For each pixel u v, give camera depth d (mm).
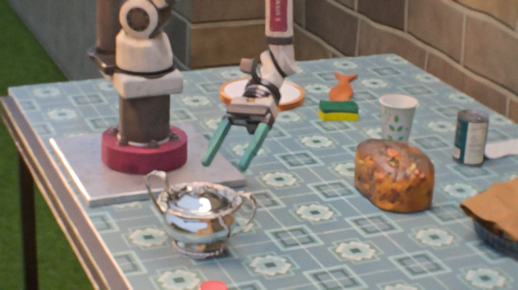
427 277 1712
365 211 1936
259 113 1839
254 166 2108
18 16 6357
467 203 1828
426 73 2737
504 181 2096
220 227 1715
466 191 2042
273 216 1899
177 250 1749
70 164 2028
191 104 2430
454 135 2324
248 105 1863
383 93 2569
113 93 2477
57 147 2105
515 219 1776
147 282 1654
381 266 1740
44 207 3900
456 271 1735
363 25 3143
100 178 1974
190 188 1794
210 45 3549
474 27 2617
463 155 2151
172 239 1796
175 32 3661
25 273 2627
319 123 2353
